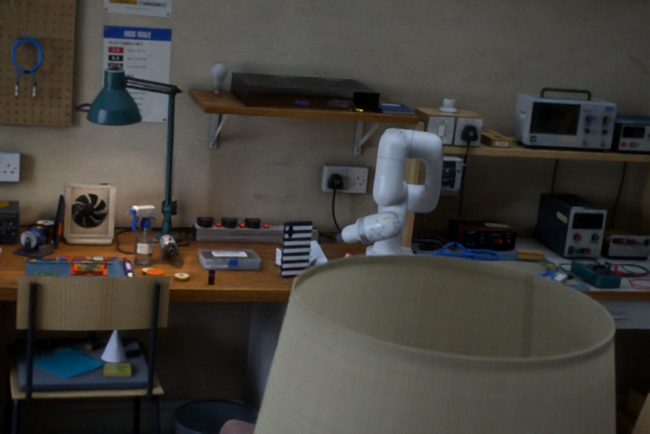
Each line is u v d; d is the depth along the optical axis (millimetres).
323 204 3966
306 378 892
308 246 3440
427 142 3280
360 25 3836
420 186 3438
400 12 3859
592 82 4099
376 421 850
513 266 3771
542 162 4131
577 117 3844
